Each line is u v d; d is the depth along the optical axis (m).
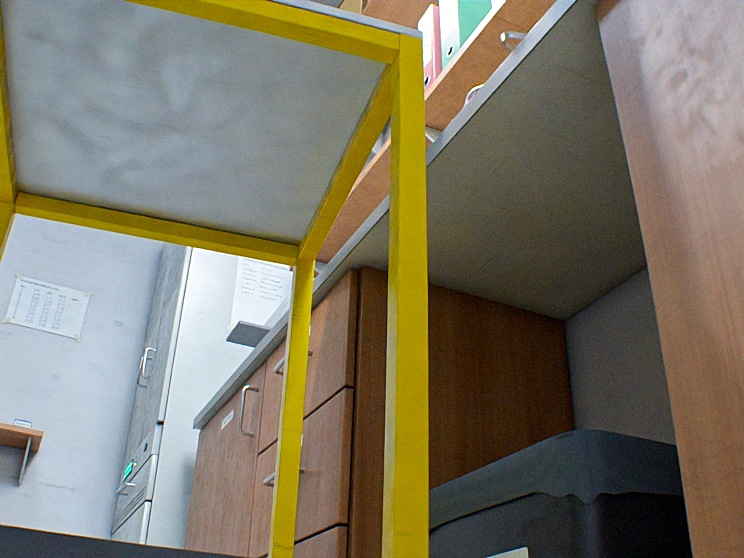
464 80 1.766
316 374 1.448
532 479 0.836
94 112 1.156
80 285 3.117
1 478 2.648
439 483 1.279
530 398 1.446
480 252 1.372
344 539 1.176
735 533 0.531
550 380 1.488
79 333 3.020
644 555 0.767
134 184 1.312
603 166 1.148
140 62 1.063
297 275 1.420
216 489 1.916
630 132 0.764
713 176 0.642
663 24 0.752
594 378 1.452
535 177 1.181
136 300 3.194
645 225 0.711
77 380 2.933
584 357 1.496
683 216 0.666
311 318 1.559
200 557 0.694
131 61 1.061
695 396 0.602
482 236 1.328
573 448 0.797
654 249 0.691
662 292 0.668
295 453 1.254
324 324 1.477
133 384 3.023
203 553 0.696
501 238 1.330
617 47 0.818
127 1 0.968
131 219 1.378
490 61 1.710
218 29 1.007
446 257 1.391
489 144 1.121
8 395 2.792
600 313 1.485
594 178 1.175
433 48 1.904
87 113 1.158
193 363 2.460
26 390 2.830
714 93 0.663
